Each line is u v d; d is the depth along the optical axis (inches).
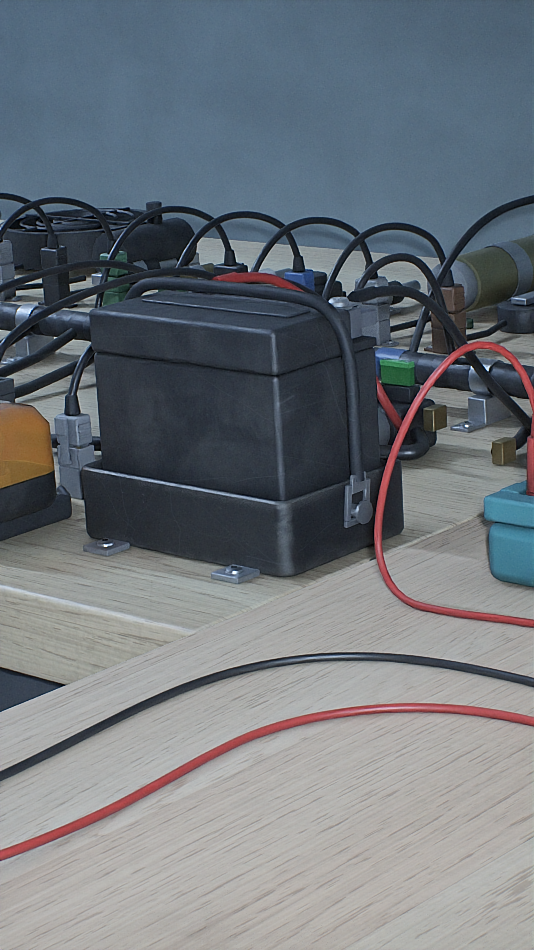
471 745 30.42
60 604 39.98
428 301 43.46
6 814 29.07
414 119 70.71
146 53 77.41
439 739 30.69
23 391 54.74
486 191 69.56
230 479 41.04
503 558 36.64
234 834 28.10
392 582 36.29
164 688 33.15
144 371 41.85
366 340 41.50
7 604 40.91
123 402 42.39
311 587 37.28
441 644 34.29
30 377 57.30
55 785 29.90
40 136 81.67
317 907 26.03
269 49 73.86
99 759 30.68
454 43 69.08
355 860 27.18
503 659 33.52
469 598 36.29
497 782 29.18
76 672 40.10
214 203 76.94
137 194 79.19
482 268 60.91
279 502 40.04
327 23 72.07
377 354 51.82
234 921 25.81
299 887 26.56
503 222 69.41
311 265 70.28
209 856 27.52
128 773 30.16
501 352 35.94
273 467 40.29
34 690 43.33
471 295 60.63
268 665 33.65
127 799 29.05
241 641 34.93
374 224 72.68
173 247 69.30
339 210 73.48
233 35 74.71
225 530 40.97
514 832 27.69
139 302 42.73
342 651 34.24
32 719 32.25
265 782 29.61
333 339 40.75
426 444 47.16
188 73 76.38
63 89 80.38
